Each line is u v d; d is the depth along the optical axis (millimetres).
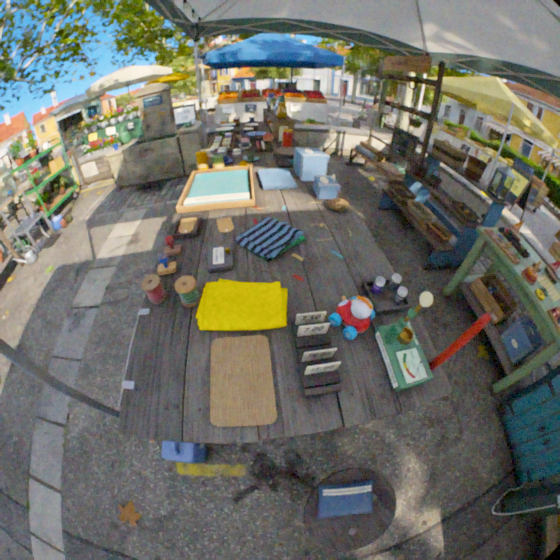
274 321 497
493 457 659
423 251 1935
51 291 1588
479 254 1176
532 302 742
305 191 971
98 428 898
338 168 3314
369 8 1115
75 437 823
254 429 360
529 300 765
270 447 930
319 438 954
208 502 716
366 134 3521
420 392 385
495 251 1025
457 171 1572
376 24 1385
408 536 496
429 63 1378
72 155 2900
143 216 2376
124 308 1497
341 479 502
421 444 854
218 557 500
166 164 2939
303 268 641
